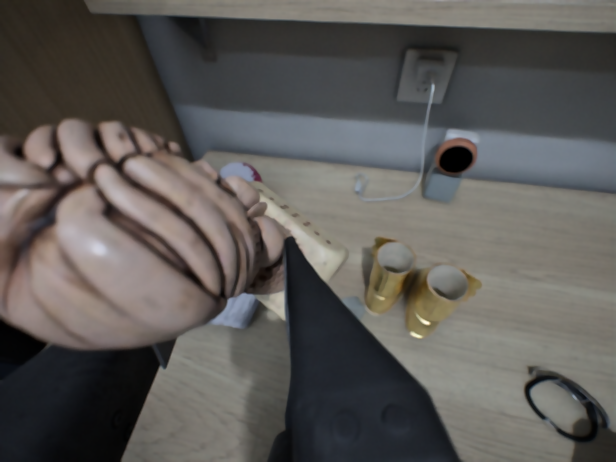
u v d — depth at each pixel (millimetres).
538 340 374
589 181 571
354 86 520
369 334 62
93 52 437
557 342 372
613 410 320
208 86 577
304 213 541
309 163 654
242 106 596
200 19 483
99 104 459
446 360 358
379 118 557
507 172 592
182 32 508
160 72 574
